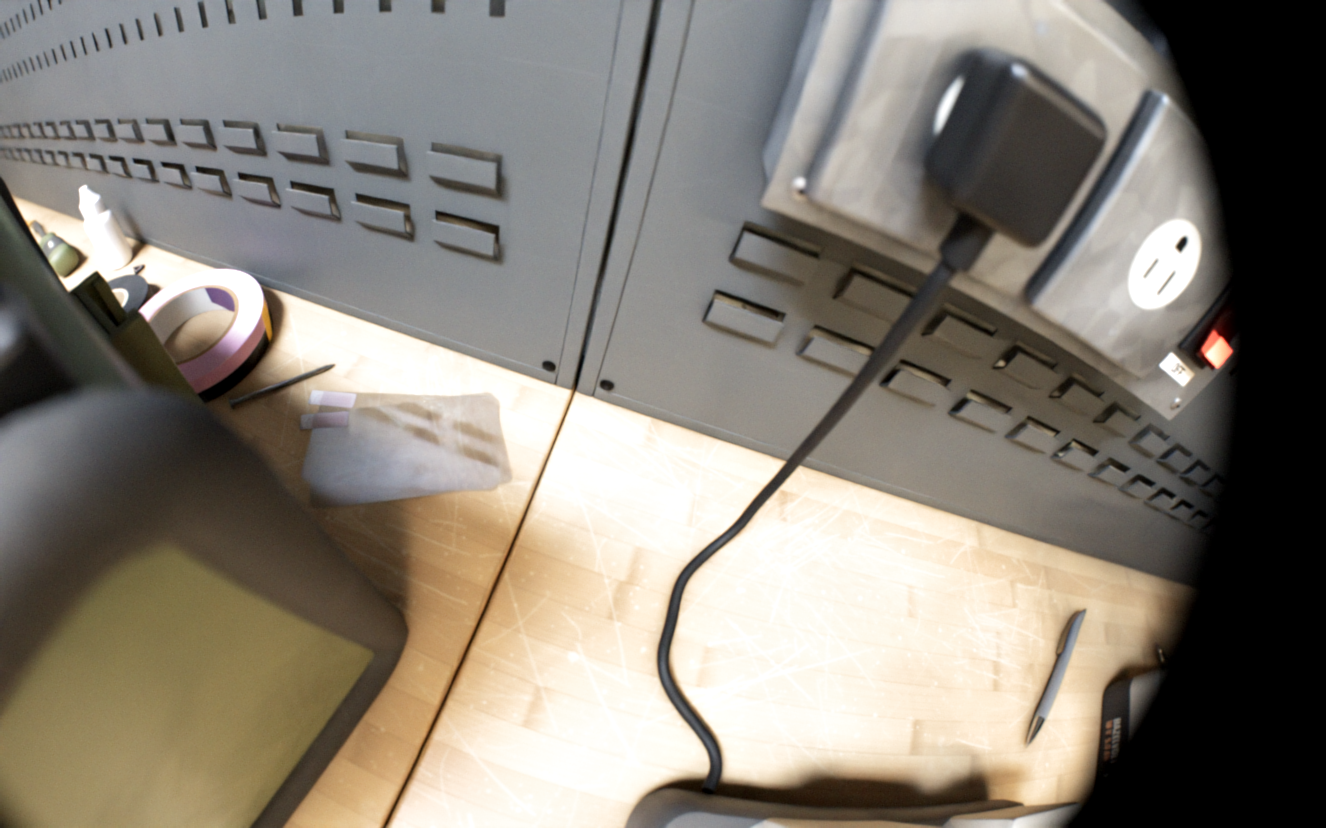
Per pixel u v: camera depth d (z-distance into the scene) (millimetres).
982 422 175
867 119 88
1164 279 57
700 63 136
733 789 144
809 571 218
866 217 105
